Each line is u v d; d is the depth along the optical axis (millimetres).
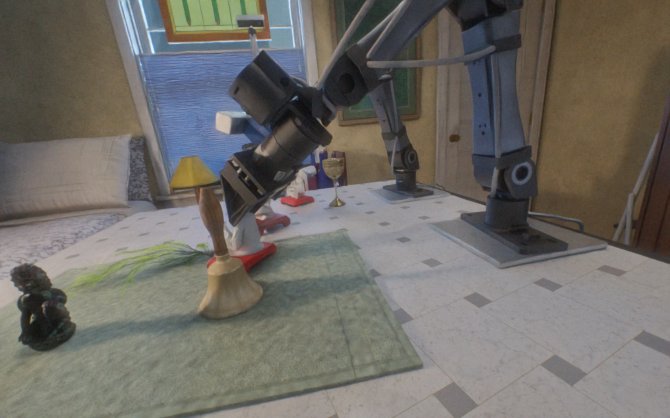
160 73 1554
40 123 1486
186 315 335
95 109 1520
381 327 282
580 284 328
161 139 1660
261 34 1551
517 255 392
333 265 427
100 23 1425
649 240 1117
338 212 735
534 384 211
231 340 284
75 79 1466
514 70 377
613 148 1683
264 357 257
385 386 221
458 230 505
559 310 288
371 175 1954
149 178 1668
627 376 210
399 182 838
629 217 1262
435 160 2021
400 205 744
